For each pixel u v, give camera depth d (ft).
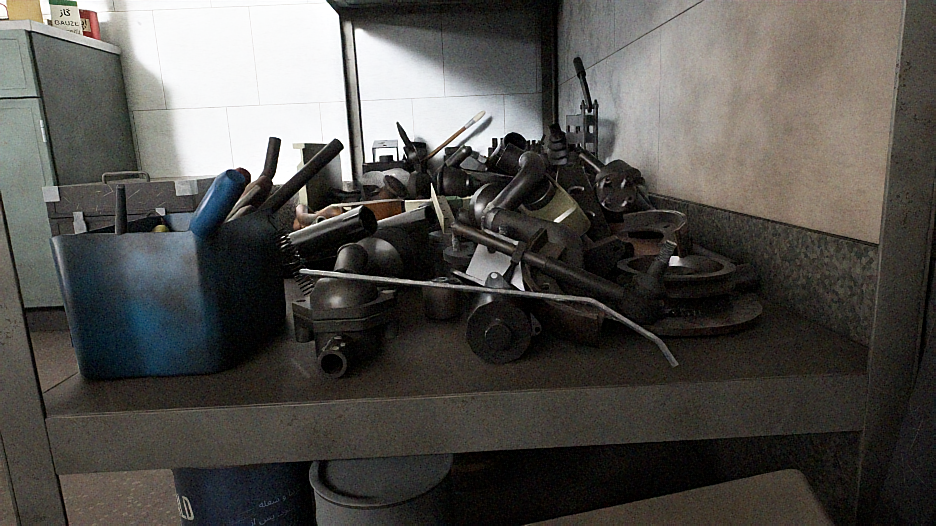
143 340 1.680
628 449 3.117
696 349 1.744
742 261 2.459
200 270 1.642
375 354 1.800
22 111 5.242
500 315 1.673
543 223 2.197
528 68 6.727
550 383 1.547
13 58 5.158
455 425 1.512
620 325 1.877
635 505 1.472
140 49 6.574
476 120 6.604
